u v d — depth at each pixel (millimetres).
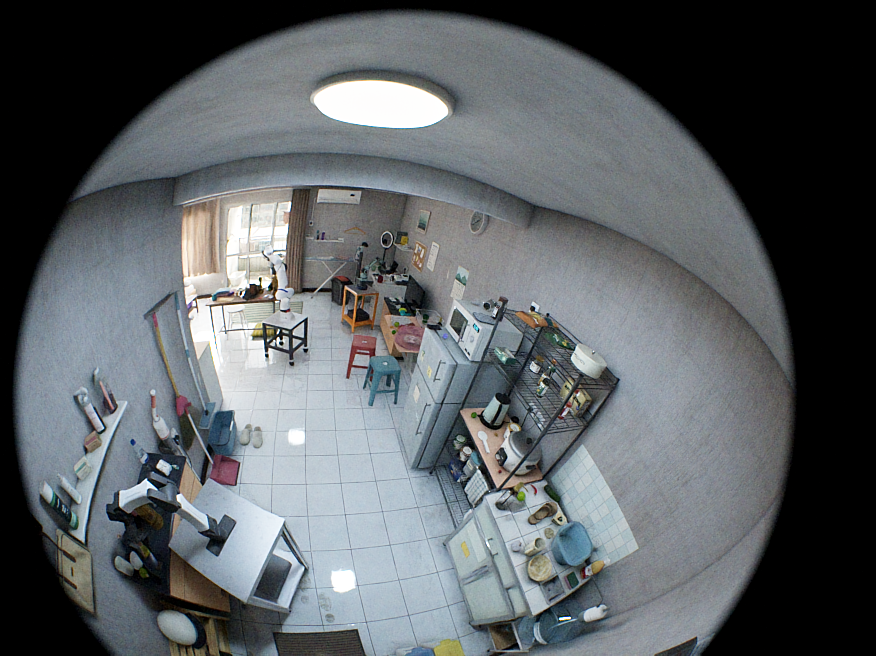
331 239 4513
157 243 827
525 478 1526
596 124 147
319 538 1757
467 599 1454
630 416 973
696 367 578
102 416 578
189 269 3736
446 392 1837
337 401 2902
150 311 964
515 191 1194
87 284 337
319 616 1285
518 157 560
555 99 137
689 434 618
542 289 1540
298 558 1351
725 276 224
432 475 2418
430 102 264
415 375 2235
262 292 3074
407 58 118
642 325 863
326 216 4145
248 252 4160
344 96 232
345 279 4605
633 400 955
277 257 2598
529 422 1753
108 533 439
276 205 3710
